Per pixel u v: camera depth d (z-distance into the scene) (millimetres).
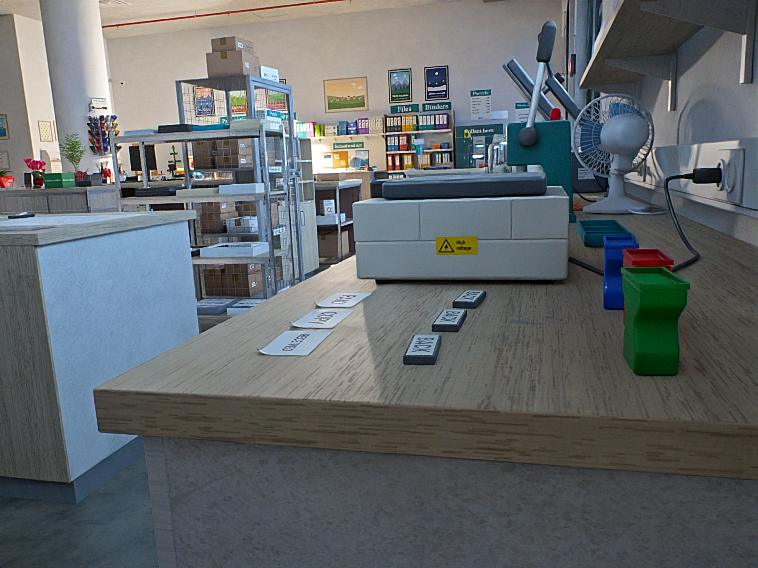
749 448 353
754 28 1004
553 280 783
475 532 426
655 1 1039
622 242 634
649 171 1718
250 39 13834
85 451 2061
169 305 2520
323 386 439
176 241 2566
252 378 463
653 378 426
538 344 516
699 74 1368
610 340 518
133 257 2297
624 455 371
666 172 1480
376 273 796
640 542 399
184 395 439
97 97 10577
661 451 365
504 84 12722
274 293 3854
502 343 523
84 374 2055
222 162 4448
